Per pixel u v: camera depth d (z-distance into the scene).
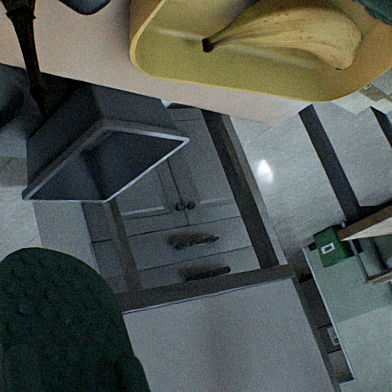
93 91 1.135
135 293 0.779
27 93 1.093
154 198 1.766
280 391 0.916
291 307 1.076
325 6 0.329
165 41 0.331
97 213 1.637
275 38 0.318
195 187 1.873
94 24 0.309
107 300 0.100
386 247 6.476
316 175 3.731
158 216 1.739
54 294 0.091
